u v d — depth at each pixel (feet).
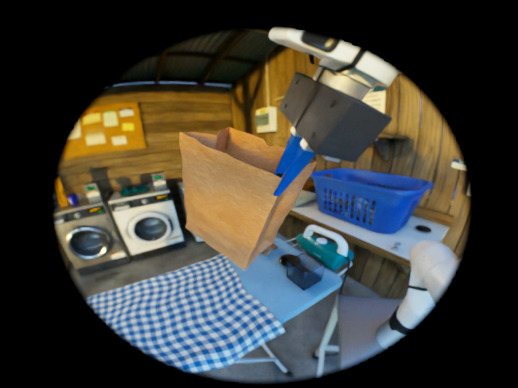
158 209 6.216
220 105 7.873
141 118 6.457
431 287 1.044
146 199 5.877
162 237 6.497
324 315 4.105
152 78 6.610
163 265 6.171
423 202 3.071
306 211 3.698
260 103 6.312
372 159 3.704
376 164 3.655
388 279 4.048
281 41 0.417
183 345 1.235
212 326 1.420
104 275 5.522
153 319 1.460
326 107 0.505
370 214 2.877
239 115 7.787
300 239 2.649
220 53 5.206
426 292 1.238
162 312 1.544
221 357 1.164
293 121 0.682
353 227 2.951
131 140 6.524
